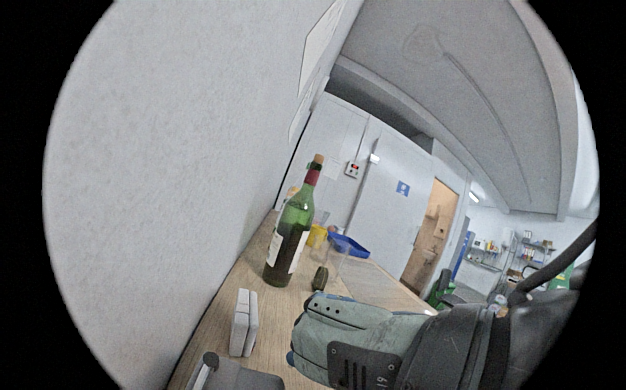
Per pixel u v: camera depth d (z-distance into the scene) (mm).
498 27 340
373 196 1561
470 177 2264
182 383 51
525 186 1542
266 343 159
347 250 759
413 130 2369
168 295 74
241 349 120
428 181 1735
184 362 74
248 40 73
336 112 1521
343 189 1565
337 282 439
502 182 2070
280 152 534
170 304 76
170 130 53
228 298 215
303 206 320
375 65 1447
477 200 3524
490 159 1798
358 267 627
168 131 52
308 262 520
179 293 92
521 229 2233
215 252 179
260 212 590
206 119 79
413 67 1234
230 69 76
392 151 1596
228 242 237
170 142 56
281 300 274
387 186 1594
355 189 1593
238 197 223
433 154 1985
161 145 51
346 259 687
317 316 77
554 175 845
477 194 3265
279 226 325
